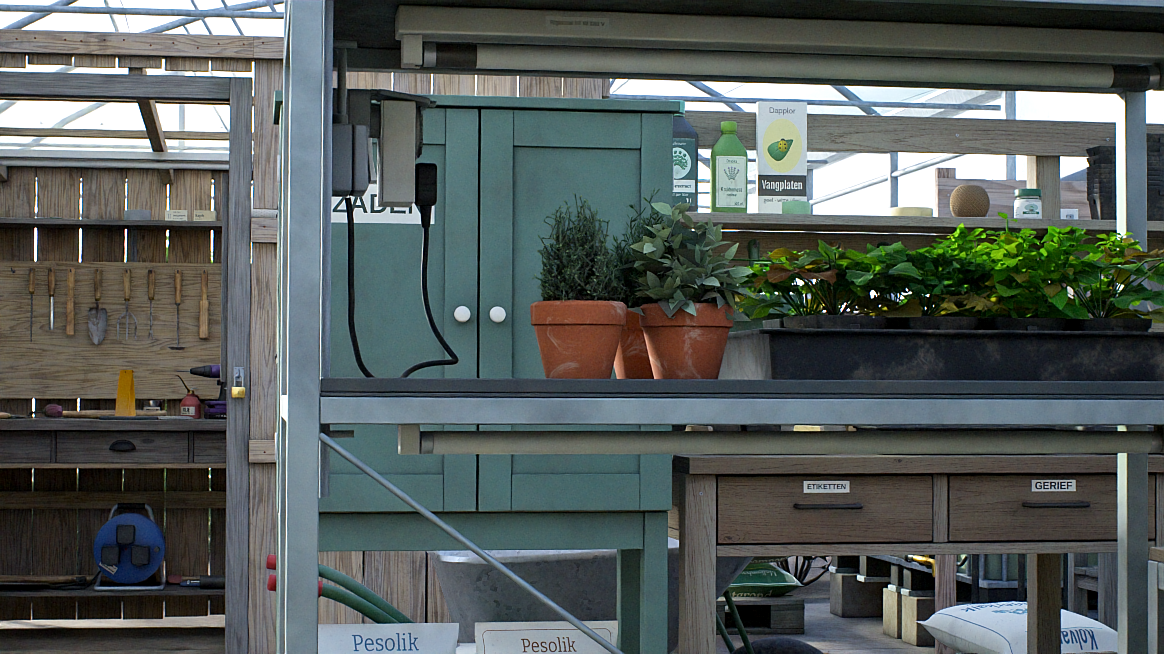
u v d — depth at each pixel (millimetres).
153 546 8142
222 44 6296
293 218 1906
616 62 2242
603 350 2086
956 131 4593
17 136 7826
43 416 8584
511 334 3738
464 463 3717
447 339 3719
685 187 4409
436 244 3729
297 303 1905
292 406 1901
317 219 1910
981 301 2216
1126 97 2623
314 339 1906
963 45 2289
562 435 2223
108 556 8051
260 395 6311
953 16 2249
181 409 8469
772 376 2206
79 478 8599
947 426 4192
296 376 1903
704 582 3853
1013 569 7301
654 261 2137
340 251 3701
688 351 2125
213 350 8641
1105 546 3985
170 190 8693
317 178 1911
